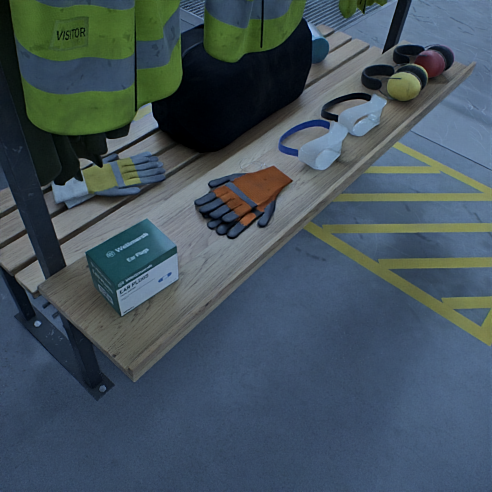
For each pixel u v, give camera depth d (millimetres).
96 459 1155
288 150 1158
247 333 1420
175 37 735
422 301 1554
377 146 1217
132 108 719
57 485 1110
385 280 1601
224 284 885
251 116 1277
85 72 623
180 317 856
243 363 1354
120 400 1256
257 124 1384
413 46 1588
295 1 910
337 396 1311
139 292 840
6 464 1131
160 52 705
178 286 901
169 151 1267
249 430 1230
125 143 1274
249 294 1516
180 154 1263
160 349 801
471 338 1474
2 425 1189
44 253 853
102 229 1062
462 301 1568
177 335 826
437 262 1674
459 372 1392
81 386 1273
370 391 1329
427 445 1242
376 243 1712
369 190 1906
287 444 1215
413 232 1765
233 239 993
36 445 1165
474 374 1391
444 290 1593
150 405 1253
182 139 1253
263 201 1054
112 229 1065
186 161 1250
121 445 1181
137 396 1266
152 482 1131
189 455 1178
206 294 894
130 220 1088
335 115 1261
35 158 798
